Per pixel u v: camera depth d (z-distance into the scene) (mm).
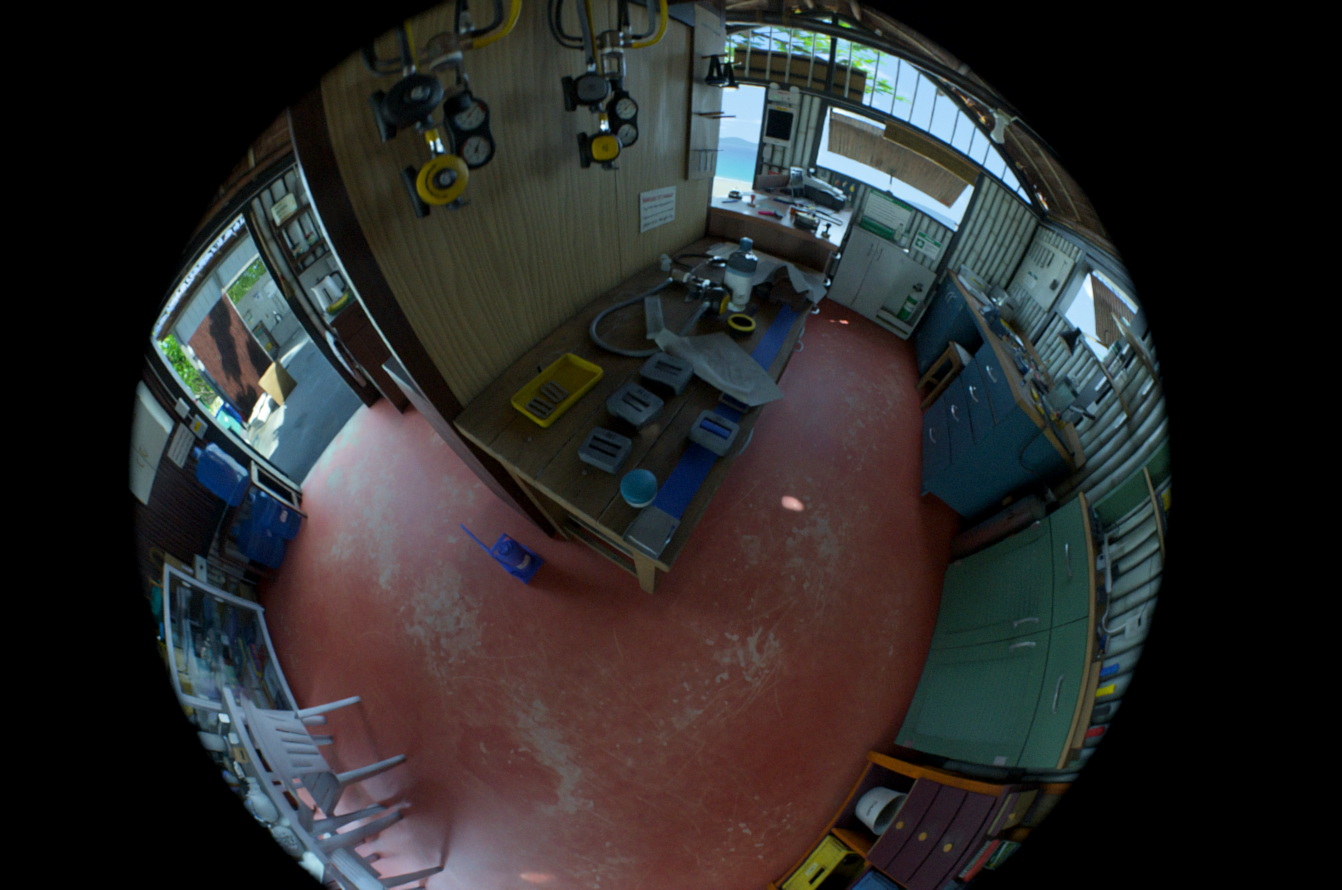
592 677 1015
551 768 816
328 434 1620
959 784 264
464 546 1253
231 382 1416
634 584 1194
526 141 303
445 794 670
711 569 1221
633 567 1072
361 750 671
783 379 1754
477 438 537
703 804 744
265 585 982
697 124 540
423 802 613
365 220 199
